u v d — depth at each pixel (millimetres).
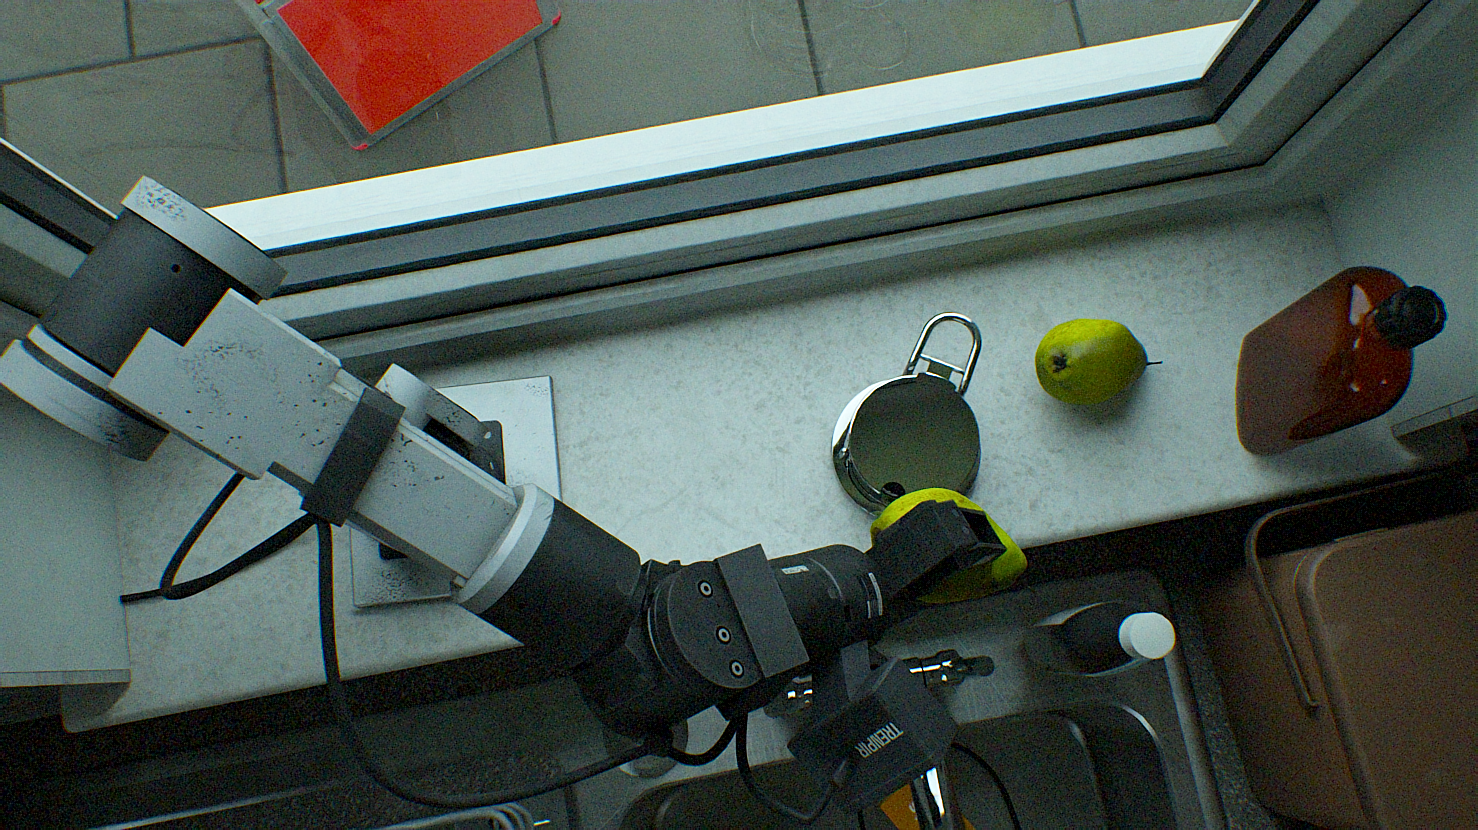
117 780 988
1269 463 881
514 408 884
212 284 460
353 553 865
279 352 459
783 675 535
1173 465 882
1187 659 1003
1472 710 785
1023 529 874
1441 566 802
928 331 836
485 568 488
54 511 803
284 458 464
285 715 1000
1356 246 885
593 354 901
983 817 1144
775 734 992
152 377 444
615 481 883
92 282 450
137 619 867
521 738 993
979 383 894
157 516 881
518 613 496
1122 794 1092
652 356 900
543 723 995
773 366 898
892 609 711
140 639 864
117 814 984
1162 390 892
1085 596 1010
